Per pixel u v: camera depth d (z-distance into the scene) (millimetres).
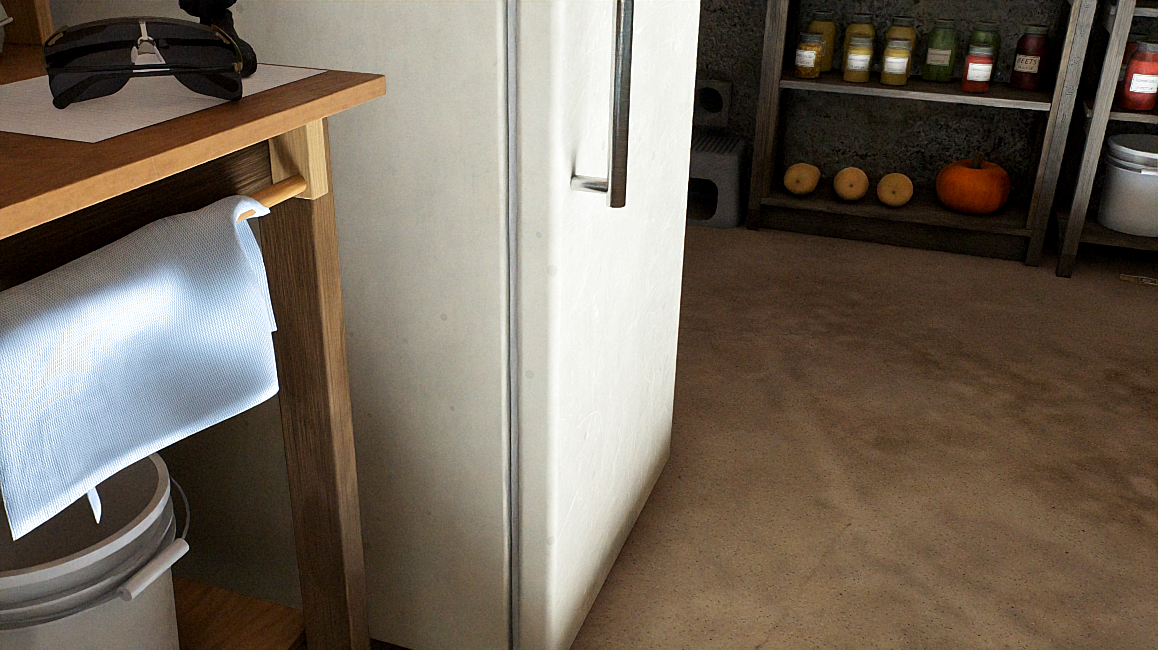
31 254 662
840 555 1697
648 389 1624
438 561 1337
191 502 1454
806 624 1540
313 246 961
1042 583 1642
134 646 1017
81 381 648
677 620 1542
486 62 1044
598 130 1170
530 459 1222
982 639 1519
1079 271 2941
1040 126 3051
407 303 1194
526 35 1019
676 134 1534
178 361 731
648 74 1334
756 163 3125
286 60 1122
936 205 3125
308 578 1141
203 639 1171
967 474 1935
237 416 1358
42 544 1139
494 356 1182
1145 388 2277
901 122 3248
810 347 2433
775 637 1513
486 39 1035
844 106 3287
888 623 1546
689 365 2331
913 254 3040
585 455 1333
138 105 810
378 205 1155
